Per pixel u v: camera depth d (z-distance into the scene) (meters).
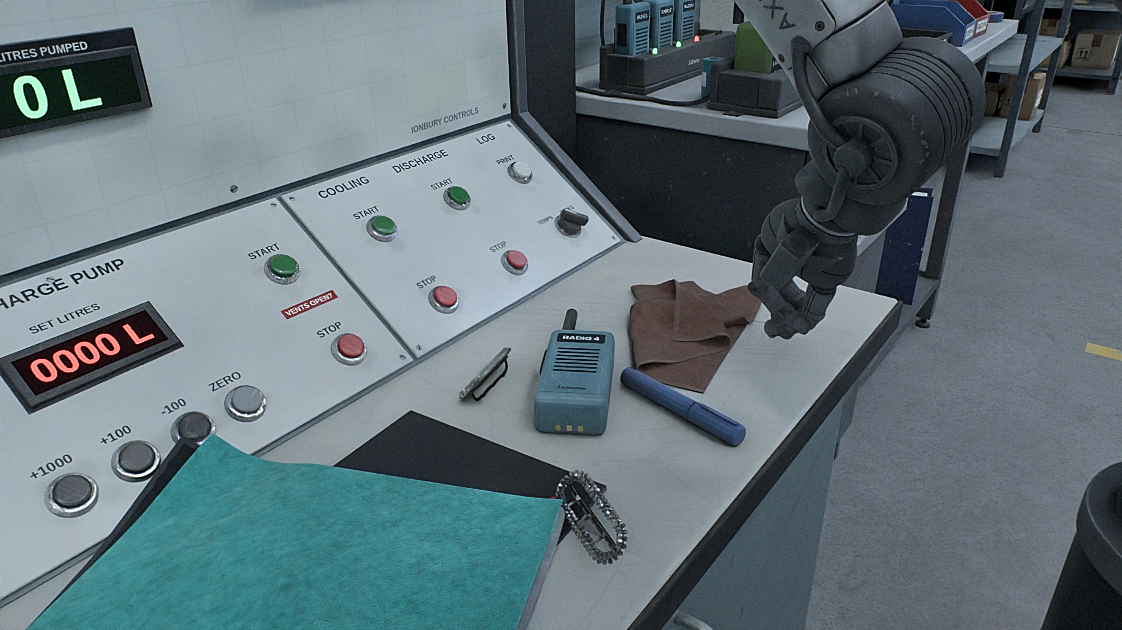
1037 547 1.581
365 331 0.742
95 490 0.555
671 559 0.529
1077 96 4.886
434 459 0.619
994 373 2.144
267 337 0.691
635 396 0.700
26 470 0.548
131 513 0.561
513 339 0.793
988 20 1.797
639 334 0.779
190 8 0.672
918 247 2.078
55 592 0.513
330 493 0.572
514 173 0.964
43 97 0.594
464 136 0.970
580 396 0.637
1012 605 1.455
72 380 0.591
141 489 0.575
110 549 0.532
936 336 2.324
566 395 0.638
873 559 1.560
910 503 1.699
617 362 0.751
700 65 1.444
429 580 0.498
